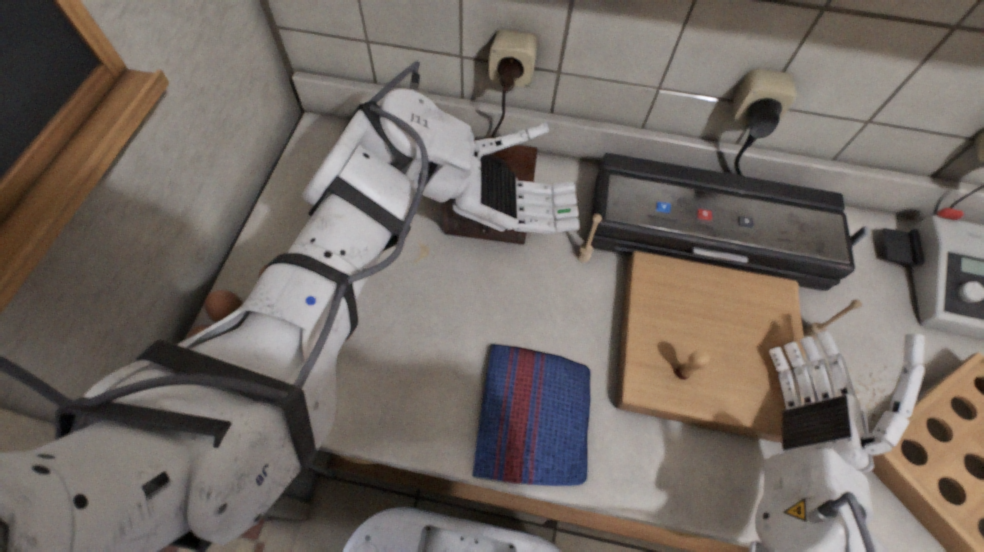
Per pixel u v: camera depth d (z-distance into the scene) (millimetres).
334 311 406
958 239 749
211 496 305
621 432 667
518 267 783
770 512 483
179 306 727
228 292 666
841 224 744
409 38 775
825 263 714
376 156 512
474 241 804
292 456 379
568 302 756
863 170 796
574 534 1417
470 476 637
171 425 310
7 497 213
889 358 726
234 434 318
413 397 683
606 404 684
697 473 645
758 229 736
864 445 518
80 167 478
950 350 734
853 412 549
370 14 752
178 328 735
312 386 388
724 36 671
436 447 653
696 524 617
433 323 735
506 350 704
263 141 859
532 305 753
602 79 769
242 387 336
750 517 622
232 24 723
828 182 821
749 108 703
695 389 656
